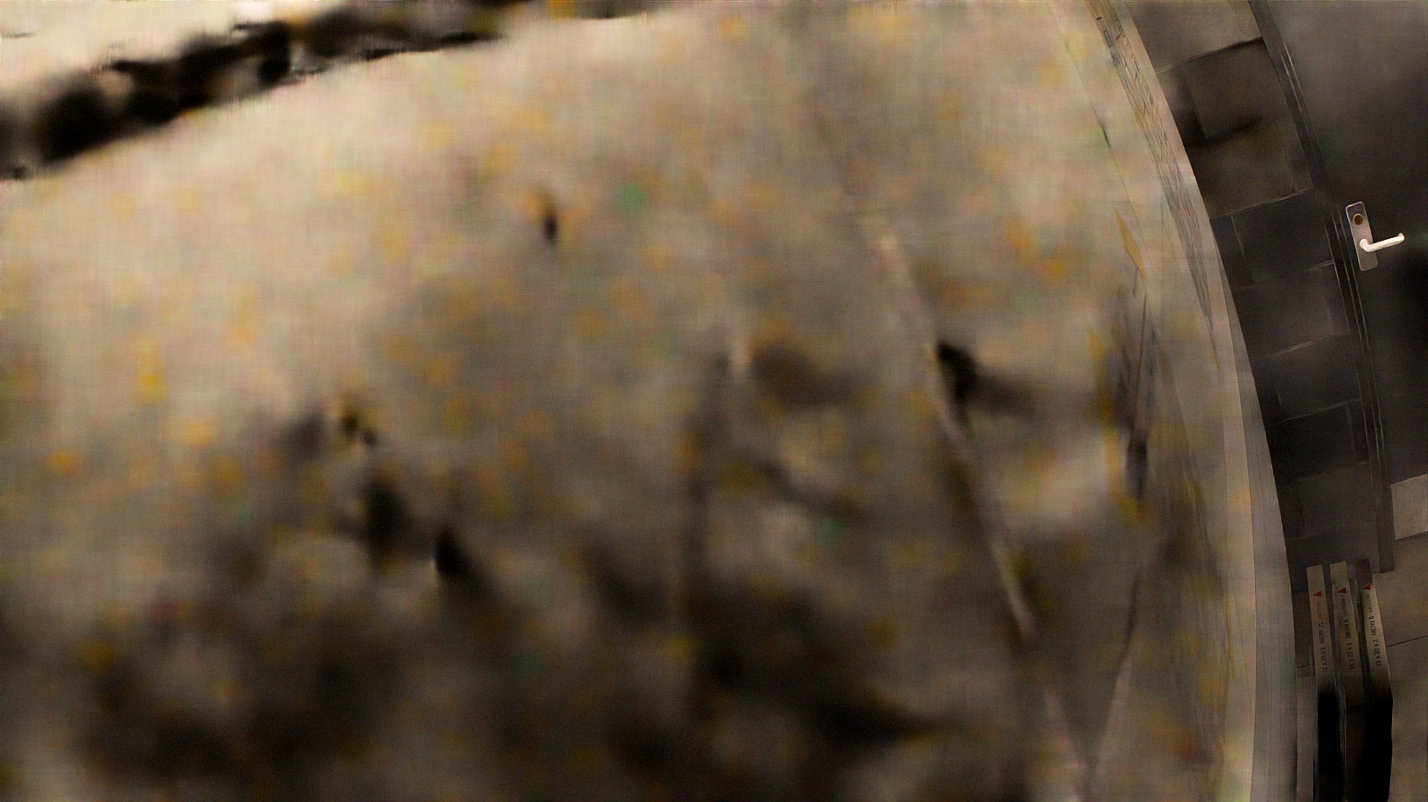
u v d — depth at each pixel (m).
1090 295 0.295
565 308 0.087
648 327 0.097
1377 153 1.693
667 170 0.107
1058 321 0.244
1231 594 0.528
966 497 0.156
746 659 0.096
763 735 0.095
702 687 0.089
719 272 0.110
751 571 0.101
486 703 0.068
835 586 0.114
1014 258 0.221
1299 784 1.536
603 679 0.079
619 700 0.080
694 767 0.085
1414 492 1.960
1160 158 0.857
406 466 0.068
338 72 0.071
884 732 0.116
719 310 0.108
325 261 0.066
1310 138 1.695
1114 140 0.512
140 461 0.050
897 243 0.158
